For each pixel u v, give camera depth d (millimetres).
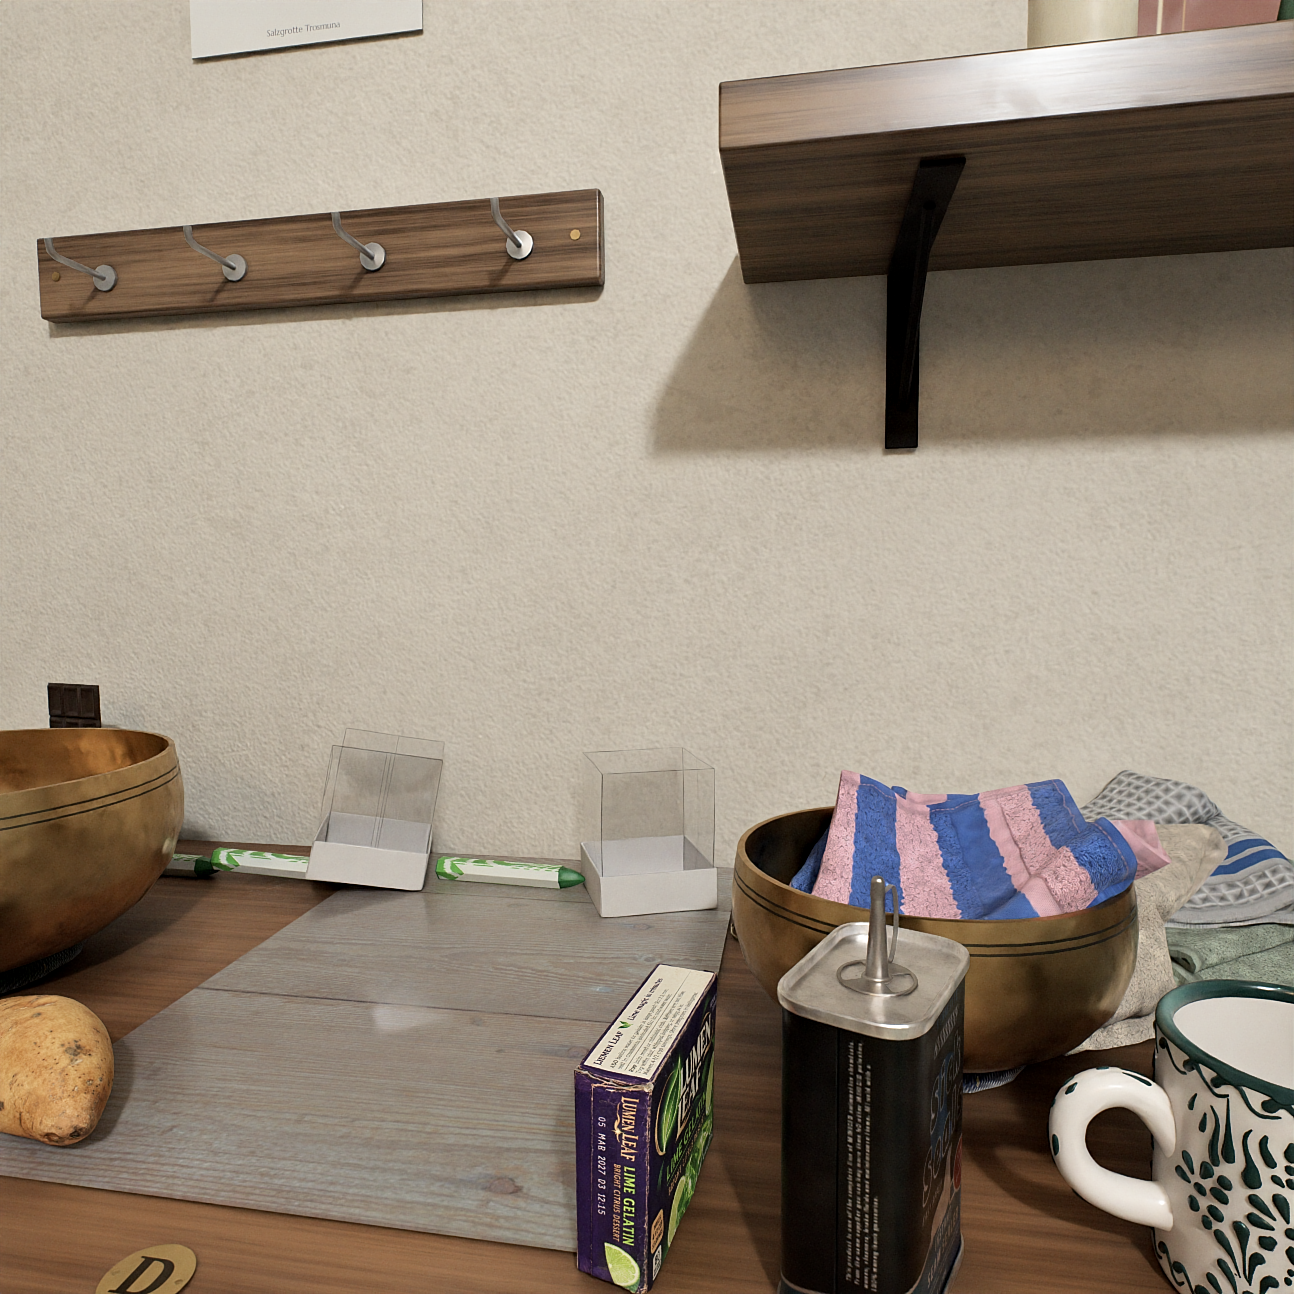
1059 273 649
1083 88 437
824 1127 266
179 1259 306
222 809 809
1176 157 482
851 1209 262
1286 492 633
